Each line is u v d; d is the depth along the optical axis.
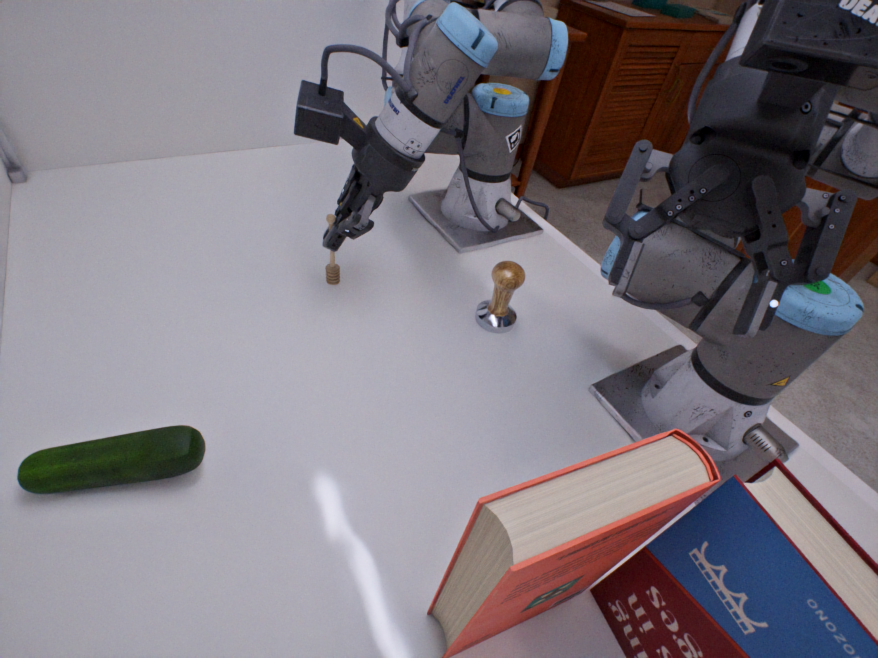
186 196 0.762
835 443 1.608
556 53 0.518
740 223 0.295
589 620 0.389
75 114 0.736
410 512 0.435
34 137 0.729
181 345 0.540
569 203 2.630
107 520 0.394
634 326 0.675
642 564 0.335
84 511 0.397
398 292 0.659
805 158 0.287
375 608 0.374
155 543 0.387
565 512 0.229
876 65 0.202
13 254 0.611
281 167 0.874
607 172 2.779
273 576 0.381
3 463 0.416
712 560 0.276
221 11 0.742
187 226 0.704
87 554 0.374
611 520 0.229
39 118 0.716
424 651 0.358
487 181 0.740
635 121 2.597
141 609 0.353
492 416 0.526
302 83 0.478
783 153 0.286
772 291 0.290
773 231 0.285
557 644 0.373
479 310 0.633
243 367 0.529
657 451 0.262
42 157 0.751
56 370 0.493
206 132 0.851
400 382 0.544
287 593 0.374
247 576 0.378
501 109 0.660
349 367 0.550
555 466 0.491
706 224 0.305
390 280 0.676
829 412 1.713
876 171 0.456
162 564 0.376
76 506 0.399
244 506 0.418
